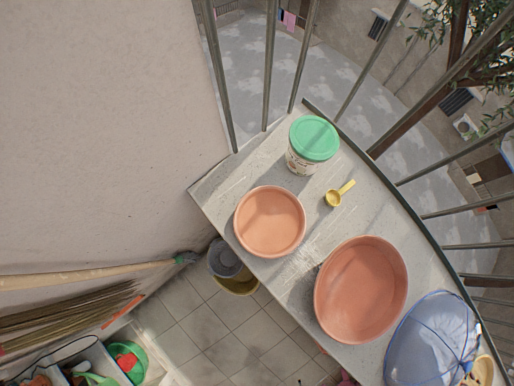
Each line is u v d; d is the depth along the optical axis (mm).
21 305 196
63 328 333
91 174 188
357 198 390
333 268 334
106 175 210
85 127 142
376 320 289
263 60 5921
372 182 399
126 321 1081
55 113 108
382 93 5522
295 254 364
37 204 144
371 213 380
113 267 352
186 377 1042
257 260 362
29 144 102
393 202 385
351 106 5321
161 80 170
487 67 963
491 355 229
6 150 85
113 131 173
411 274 338
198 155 344
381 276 327
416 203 4439
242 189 401
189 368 1066
